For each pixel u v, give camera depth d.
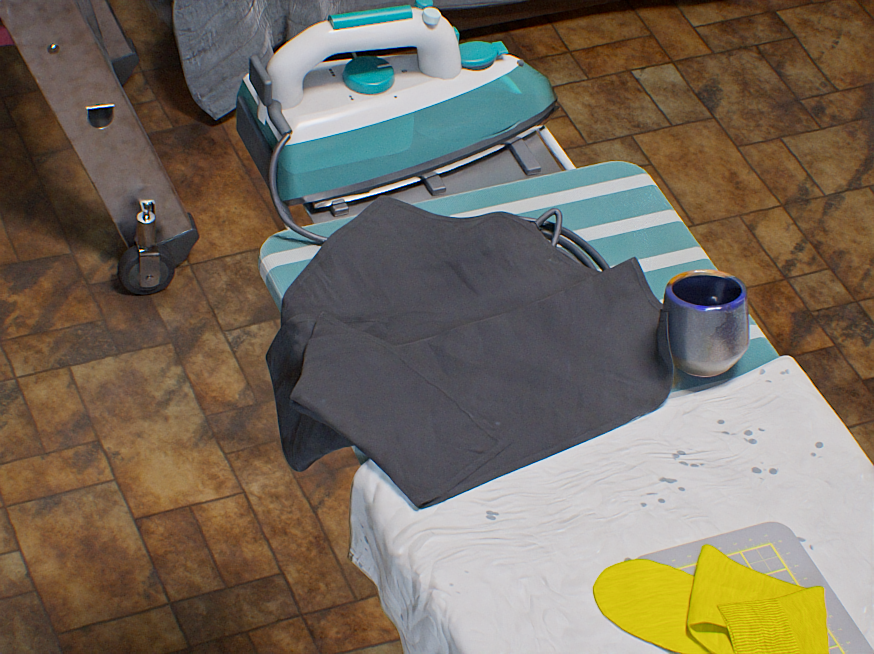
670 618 1.794
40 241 3.399
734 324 1.944
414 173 2.151
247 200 3.495
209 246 3.418
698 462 1.917
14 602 2.937
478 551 1.832
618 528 1.860
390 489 1.867
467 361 1.965
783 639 1.781
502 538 1.844
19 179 3.490
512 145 2.201
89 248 3.397
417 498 1.854
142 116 3.612
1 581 2.959
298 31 3.538
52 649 2.891
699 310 1.933
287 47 2.066
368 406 1.922
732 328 1.944
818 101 3.760
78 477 3.089
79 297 3.325
